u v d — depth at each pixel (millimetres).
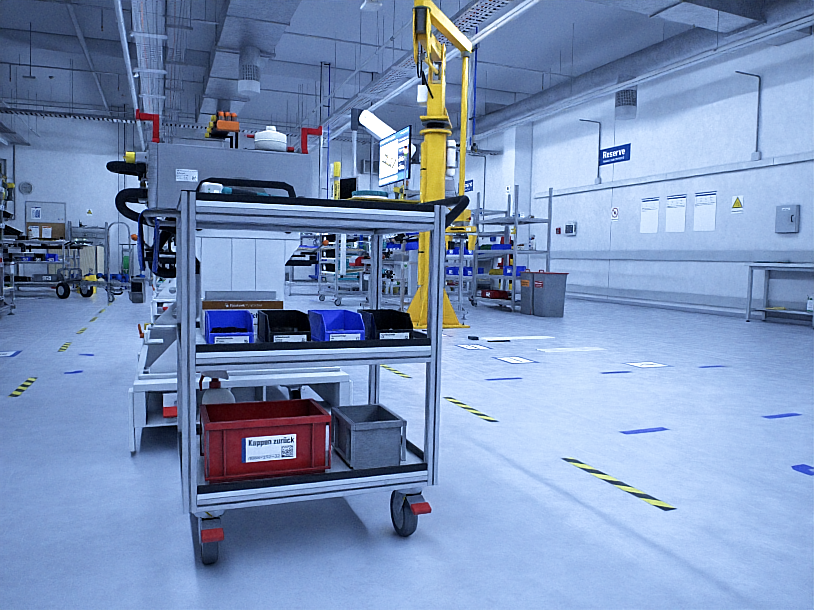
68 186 15638
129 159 2611
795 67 8082
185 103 15477
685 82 9866
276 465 1503
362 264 8309
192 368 1356
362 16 9646
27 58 11882
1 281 6944
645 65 9456
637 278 10954
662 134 10355
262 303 1711
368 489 1529
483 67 12097
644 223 10774
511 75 12571
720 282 9288
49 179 15466
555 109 10103
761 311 8631
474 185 16675
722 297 9232
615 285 11495
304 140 3000
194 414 1365
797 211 8053
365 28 10160
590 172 12142
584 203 12327
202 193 1335
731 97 9050
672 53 8915
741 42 6781
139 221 1408
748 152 8798
